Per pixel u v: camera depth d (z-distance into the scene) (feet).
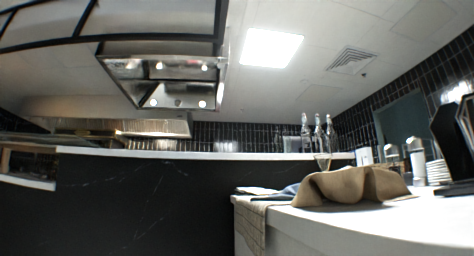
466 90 4.690
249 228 1.702
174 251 3.123
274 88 9.738
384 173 1.142
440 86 5.856
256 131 14.729
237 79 8.895
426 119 12.001
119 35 4.186
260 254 1.295
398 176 1.102
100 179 3.276
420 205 0.647
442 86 5.760
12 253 2.341
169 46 5.119
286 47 6.708
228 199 3.557
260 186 3.719
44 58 6.092
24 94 8.621
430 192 0.973
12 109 10.446
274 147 14.565
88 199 3.121
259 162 3.859
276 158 3.864
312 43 6.451
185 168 3.609
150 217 3.240
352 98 10.703
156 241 3.126
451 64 5.228
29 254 2.469
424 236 0.302
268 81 9.079
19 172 9.231
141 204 3.282
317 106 11.926
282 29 5.871
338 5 4.757
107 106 9.647
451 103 0.904
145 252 3.029
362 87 9.377
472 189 0.520
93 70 7.476
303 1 4.761
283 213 1.063
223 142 14.097
